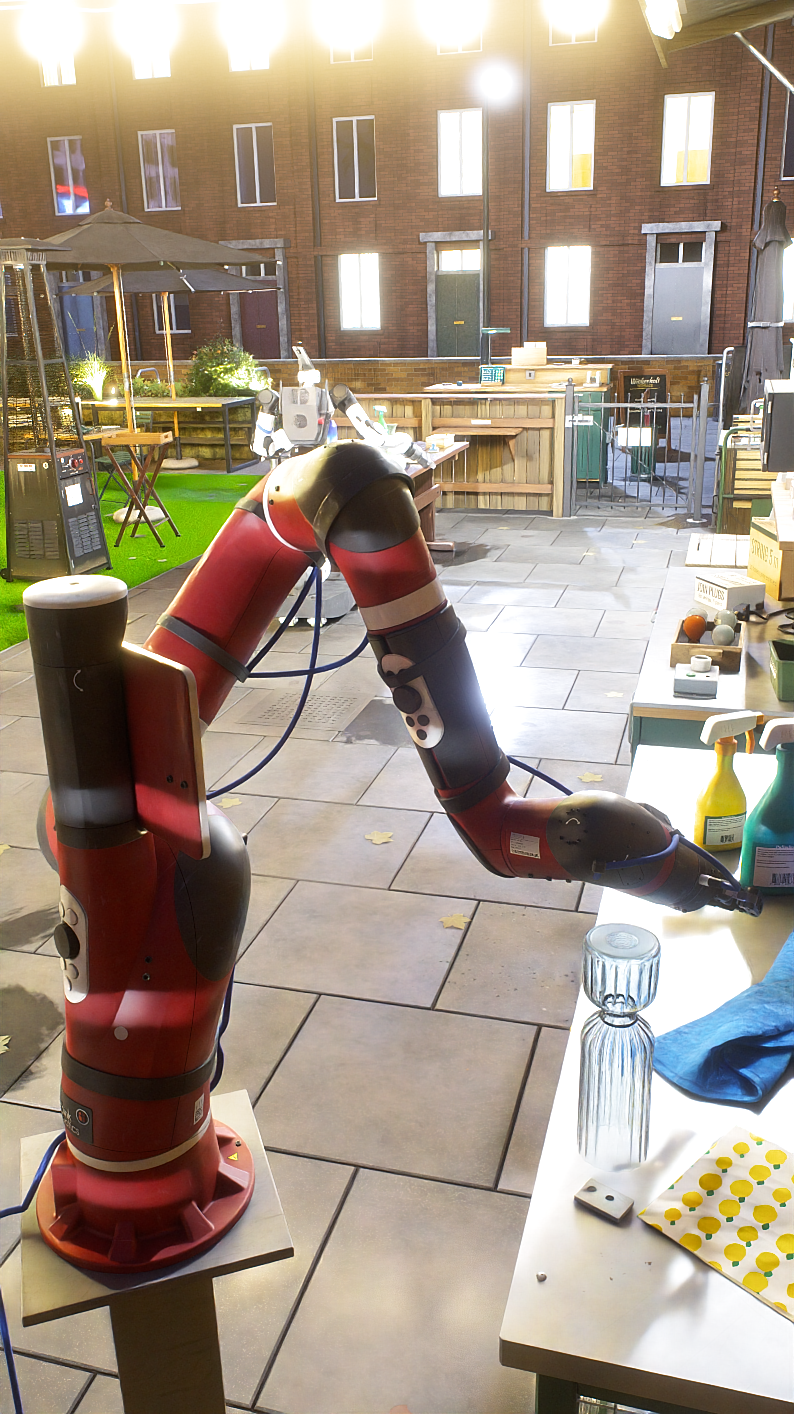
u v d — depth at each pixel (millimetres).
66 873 980
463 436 9747
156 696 900
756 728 2600
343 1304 2145
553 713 5158
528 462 9671
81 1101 1031
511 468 9726
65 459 7673
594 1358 968
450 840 3972
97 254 8519
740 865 1720
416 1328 2090
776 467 3245
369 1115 2642
